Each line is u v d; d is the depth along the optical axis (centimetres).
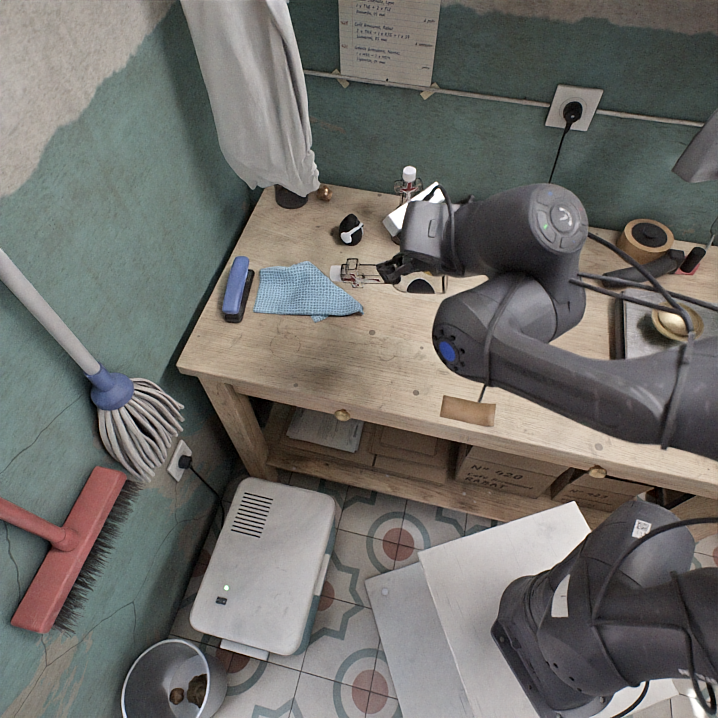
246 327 109.1
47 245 75.8
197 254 121.2
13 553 82.1
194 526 153.9
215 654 148.9
